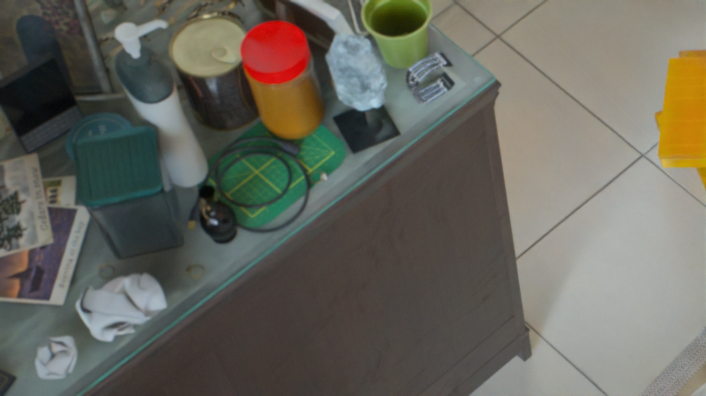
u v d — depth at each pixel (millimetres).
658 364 3055
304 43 2232
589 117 3328
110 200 2131
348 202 2318
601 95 3354
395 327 2634
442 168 2440
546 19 3450
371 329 2583
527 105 3343
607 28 3438
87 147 2172
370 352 2625
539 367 3053
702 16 3452
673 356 3063
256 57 2220
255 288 2284
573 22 3446
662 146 3059
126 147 2172
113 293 2161
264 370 2433
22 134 2297
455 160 2452
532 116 3330
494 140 2497
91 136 2172
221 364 2342
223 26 2293
